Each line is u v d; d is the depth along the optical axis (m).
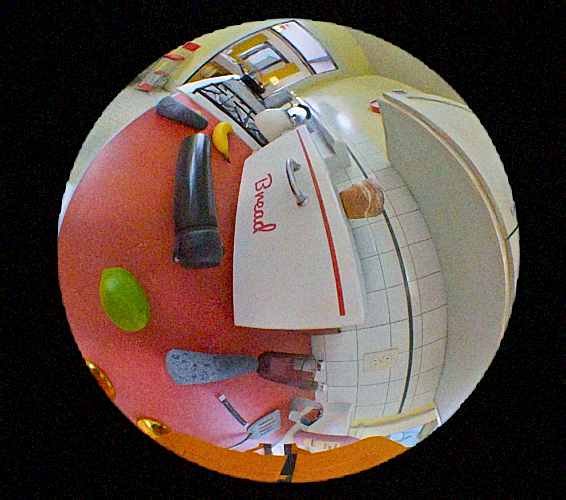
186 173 0.143
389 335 0.310
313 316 0.145
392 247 0.377
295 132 0.261
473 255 0.111
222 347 0.179
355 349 0.350
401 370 0.241
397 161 0.365
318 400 0.331
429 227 0.310
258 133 0.499
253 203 0.252
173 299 0.142
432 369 0.170
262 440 0.109
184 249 0.135
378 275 0.383
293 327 0.153
